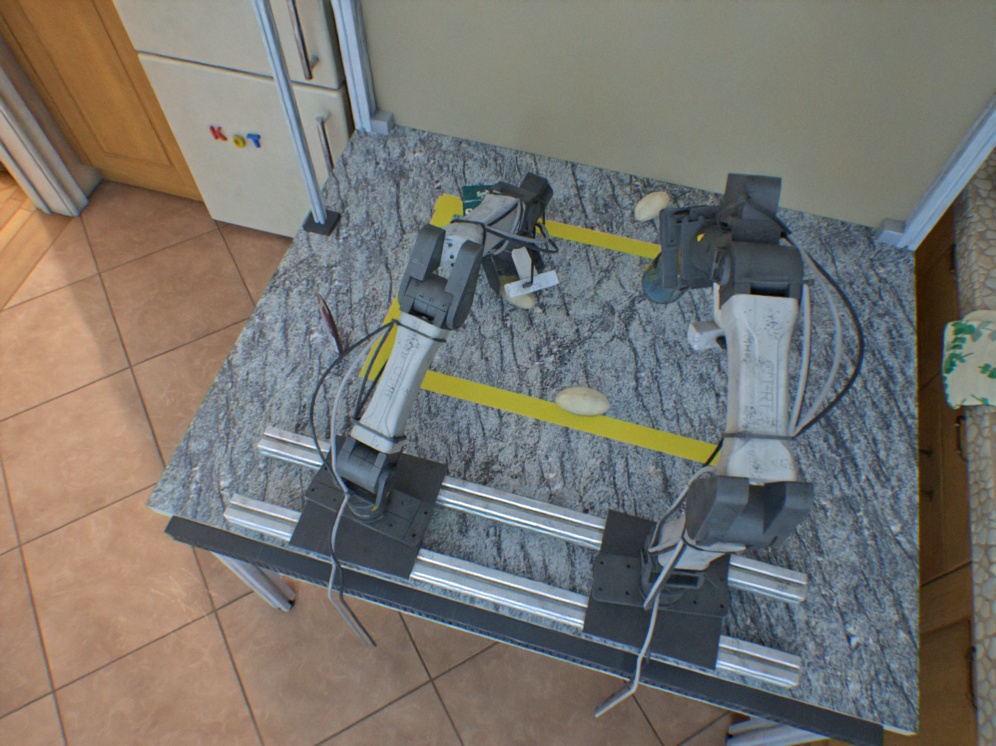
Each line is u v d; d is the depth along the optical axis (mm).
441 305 994
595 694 1777
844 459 1245
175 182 2458
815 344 1366
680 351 1354
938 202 1382
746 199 745
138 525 1980
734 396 713
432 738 1723
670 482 1220
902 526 1185
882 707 1043
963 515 1238
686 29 1271
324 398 1294
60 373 2222
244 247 2486
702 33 1268
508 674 1799
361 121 1632
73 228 2522
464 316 1039
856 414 1290
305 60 1713
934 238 1643
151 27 1835
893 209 1464
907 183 1403
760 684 1059
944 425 1384
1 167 2634
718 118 1404
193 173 2304
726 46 1276
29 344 2275
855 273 1455
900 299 1423
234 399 1290
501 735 1728
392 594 1123
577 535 1130
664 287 921
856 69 1242
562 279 1436
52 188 2429
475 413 1282
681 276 900
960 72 1193
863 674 1067
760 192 748
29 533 1963
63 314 2335
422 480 1167
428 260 995
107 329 2307
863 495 1212
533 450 1247
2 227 2522
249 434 1255
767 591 1100
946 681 1164
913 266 1466
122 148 2382
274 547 1158
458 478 1219
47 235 2505
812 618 1108
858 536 1175
